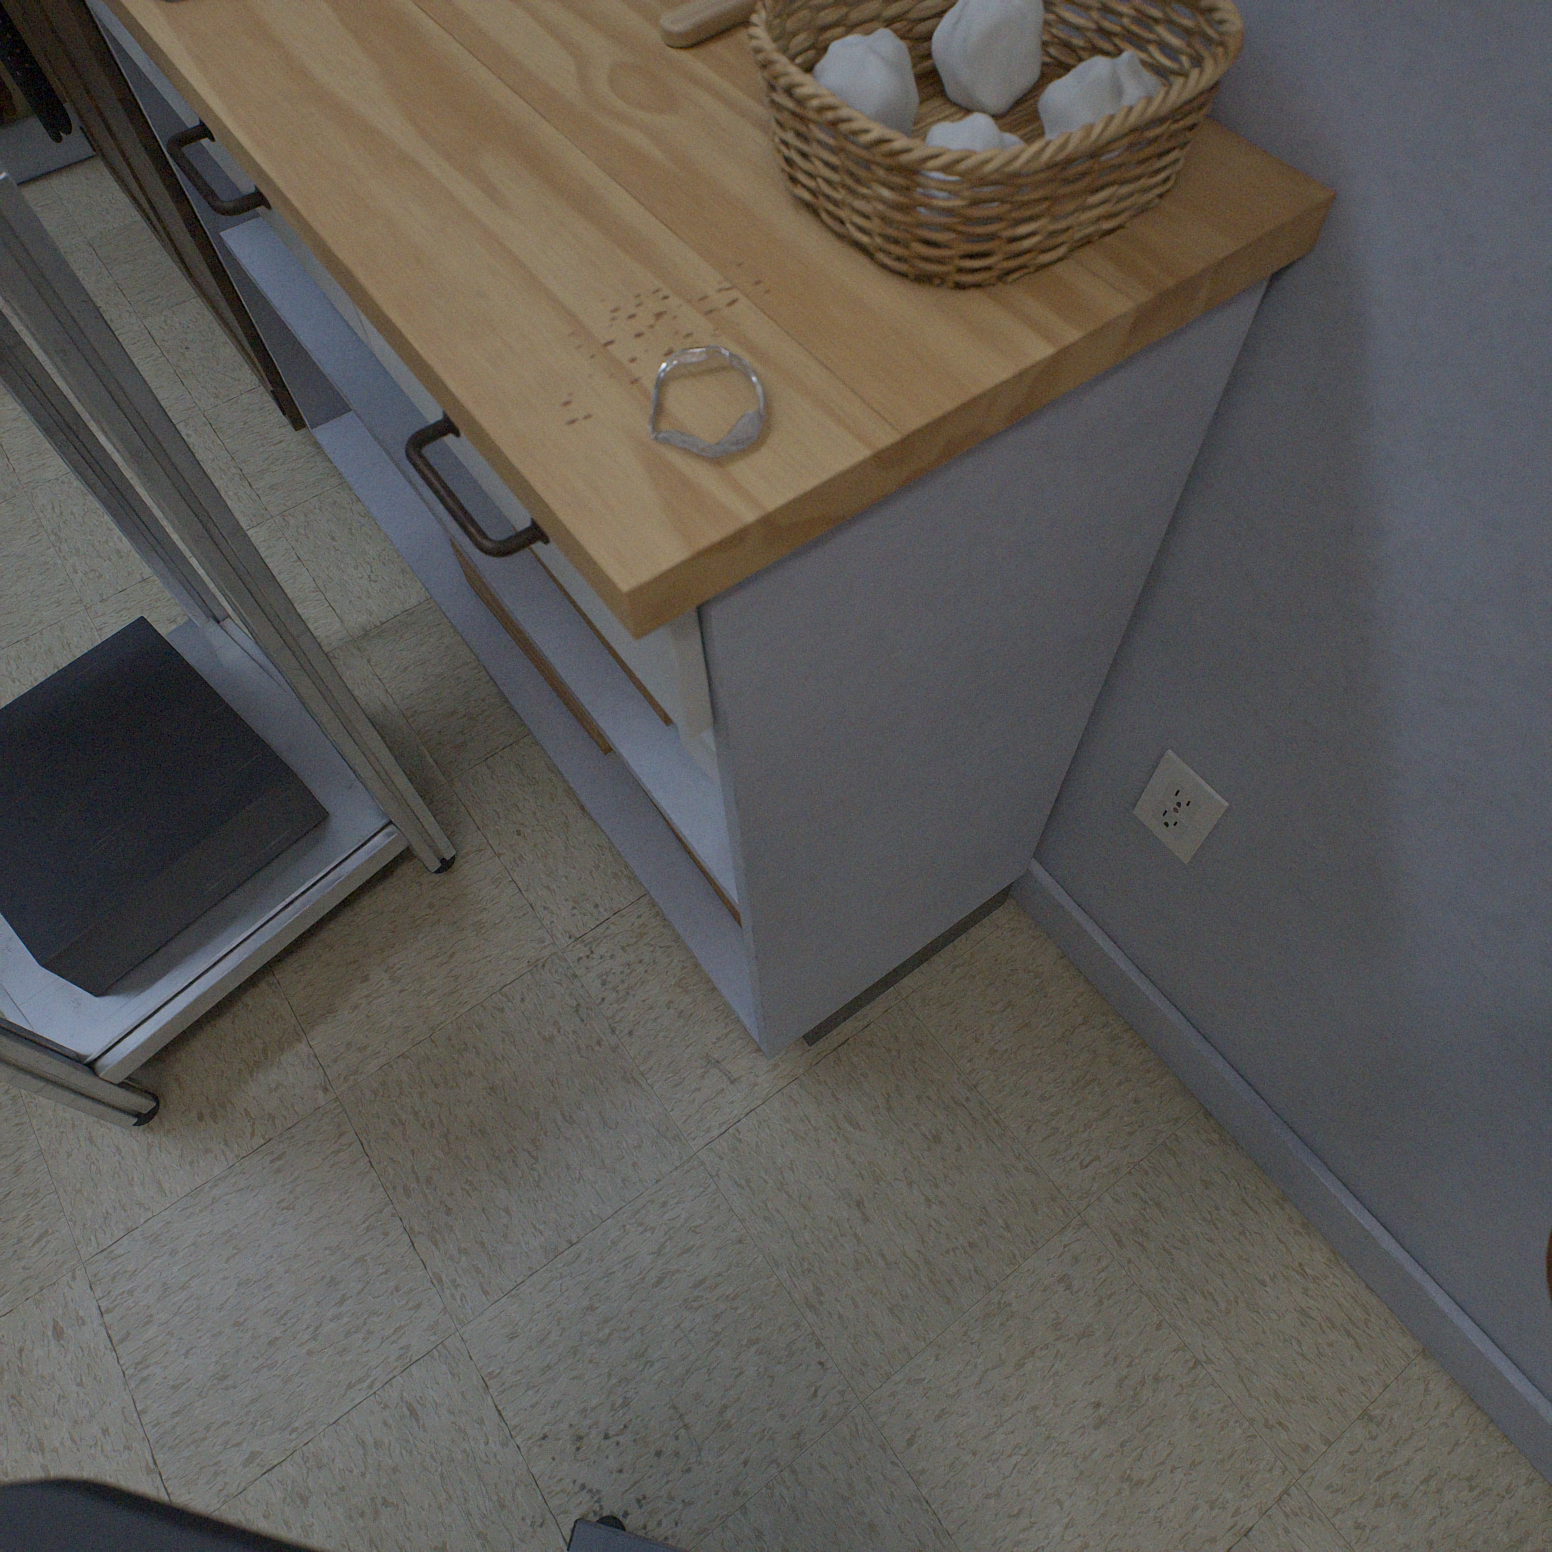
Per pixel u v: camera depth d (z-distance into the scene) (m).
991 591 0.674
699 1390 1.112
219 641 1.419
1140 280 0.530
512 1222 1.197
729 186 0.577
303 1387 1.123
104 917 1.119
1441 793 0.720
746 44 0.647
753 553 0.476
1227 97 0.584
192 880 1.181
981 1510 1.055
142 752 1.216
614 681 1.030
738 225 0.560
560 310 0.530
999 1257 1.167
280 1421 1.108
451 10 0.676
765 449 0.480
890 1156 1.221
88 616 1.638
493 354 0.516
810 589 0.544
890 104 0.532
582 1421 1.101
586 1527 1.012
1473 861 0.729
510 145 0.601
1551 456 0.544
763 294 0.532
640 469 0.476
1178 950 1.123
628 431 0.488
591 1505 1.066
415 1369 1.128
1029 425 0.559
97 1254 1.191
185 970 1.194
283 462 1.790
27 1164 1.241
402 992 1.332
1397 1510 1.047
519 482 0.491
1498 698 0.645
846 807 0.787
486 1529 1.058
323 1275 1.175
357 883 1.284
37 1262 1.189
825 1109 1.249
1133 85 0.524
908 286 0.533
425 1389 1.119
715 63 0.638
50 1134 1.257
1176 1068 1.239
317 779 1.311
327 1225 1.200
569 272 0.545
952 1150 1.223
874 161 0.486
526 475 0.476
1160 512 0.748
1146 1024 1.242
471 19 0.670
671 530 0.458
